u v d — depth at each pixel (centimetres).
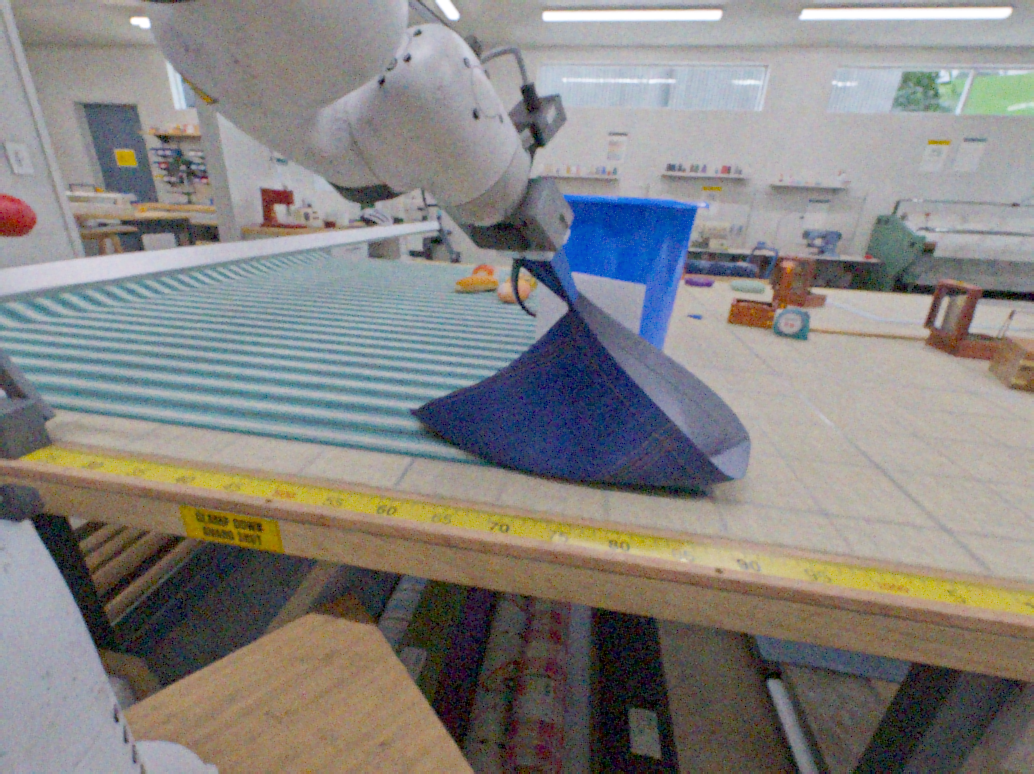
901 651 33.6
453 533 36.8
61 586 17.4
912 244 422.4
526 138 32.2
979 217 451.7
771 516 40.7
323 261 176.7
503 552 36.5
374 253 414.4
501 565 37.1
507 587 37.8
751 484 45.4
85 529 124.4
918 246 416.5
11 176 181.5
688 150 491.0
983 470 50.1
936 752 42.7
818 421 60.0
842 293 161.5
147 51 547.2
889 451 53.2
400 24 21.3
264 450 47.0
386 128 26.7
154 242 564.6
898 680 91.7
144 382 61.4
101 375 62.9
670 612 35.9
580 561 35.6
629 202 58.5
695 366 78.6
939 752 42.7
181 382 61.9
